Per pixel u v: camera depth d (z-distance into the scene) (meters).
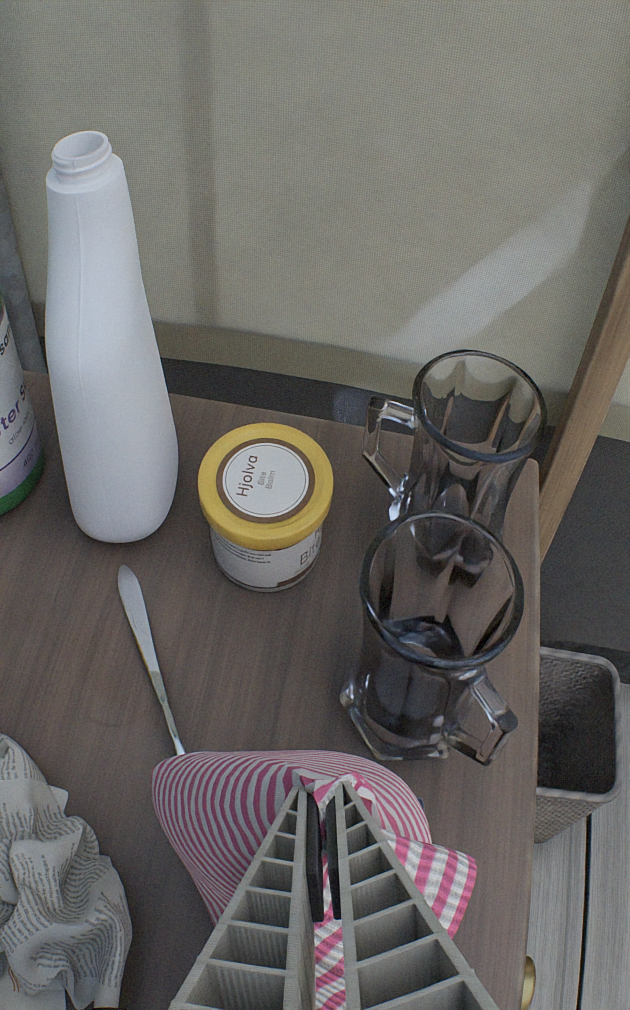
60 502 0.425
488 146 0.584
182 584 0.401
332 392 0.824
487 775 0.352
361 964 0.082
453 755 0.357
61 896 0.274
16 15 0.535
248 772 0.173
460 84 0.549
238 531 0.359
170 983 0.287
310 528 0.367
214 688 0.368
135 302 0.335
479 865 0.326
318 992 0.151
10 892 0.268
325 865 0.135
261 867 0.113
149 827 0.326
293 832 0.133
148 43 0.554
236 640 0.384
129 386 0.341
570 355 0.729
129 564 0.405
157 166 0.648
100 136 0.301
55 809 0.320
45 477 0.434
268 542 0.360
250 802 0.167
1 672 0.362
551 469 0.764
